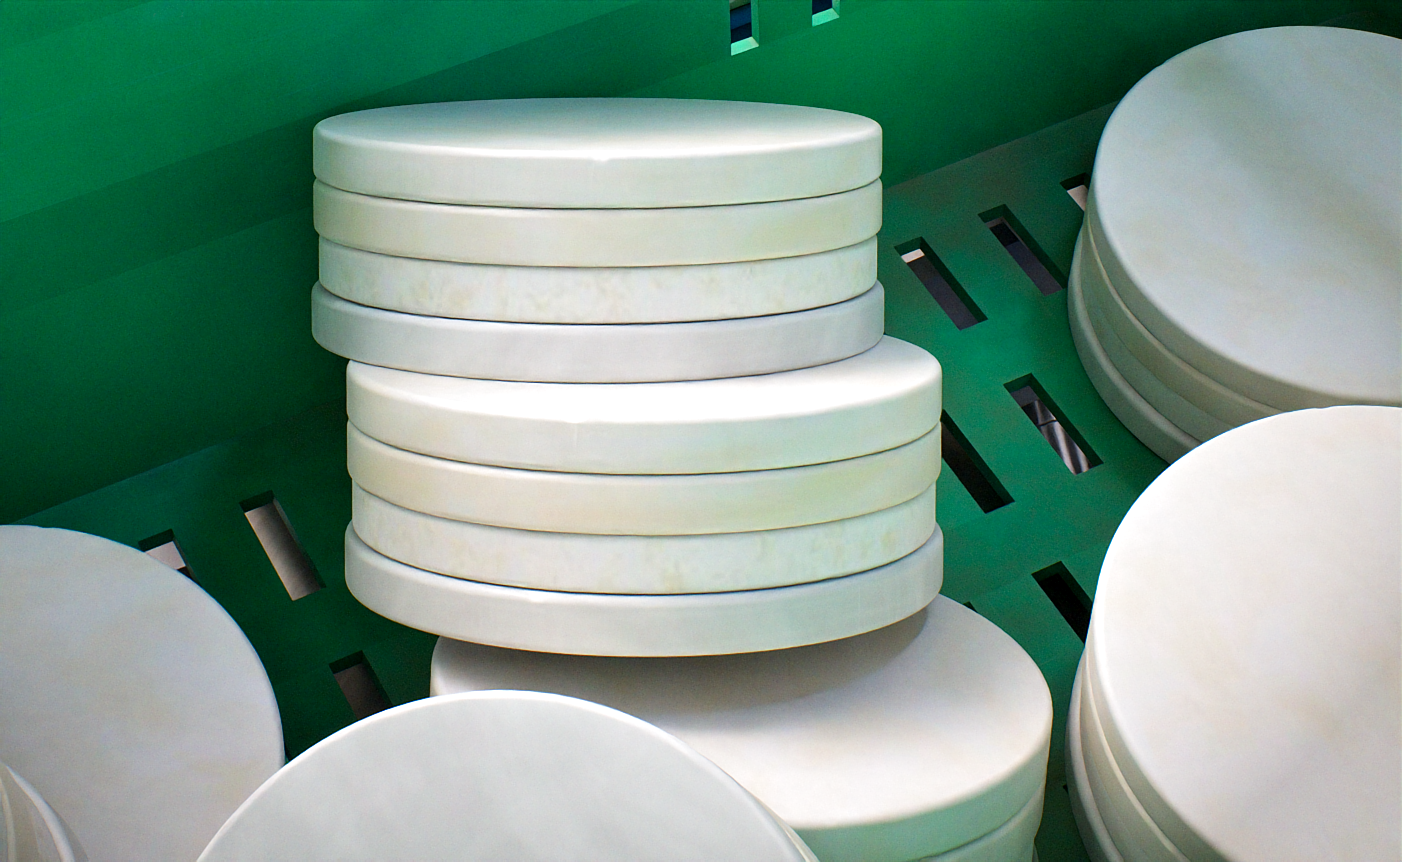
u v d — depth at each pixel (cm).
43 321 57.6
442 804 43.0
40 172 55.8
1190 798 47.2
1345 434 52.2
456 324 51.2
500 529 48.9
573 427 48.2
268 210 58.8
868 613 49.7
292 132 58.1
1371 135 62.7
